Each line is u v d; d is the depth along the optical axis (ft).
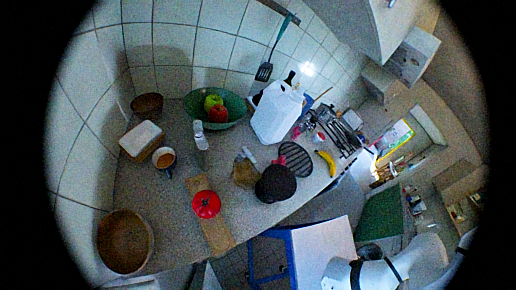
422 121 6.023
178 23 0.637
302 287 0.726
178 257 0.482
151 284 0.198
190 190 0.766
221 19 0.810
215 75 1.377
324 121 2.612
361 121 3.974
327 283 0.773
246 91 1.868
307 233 1.174
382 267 0.478
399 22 0.456
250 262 2.074
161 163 0.741
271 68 1.506
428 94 2.708
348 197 5.989
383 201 4.624
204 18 0.725
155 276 0.481
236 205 0.916
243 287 1.937
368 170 10.087
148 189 0.640
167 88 1.139
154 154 0.690
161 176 0.753
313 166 1.663
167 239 0.520
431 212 2.212
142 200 0.570
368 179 8.832
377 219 3.746
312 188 1.390
